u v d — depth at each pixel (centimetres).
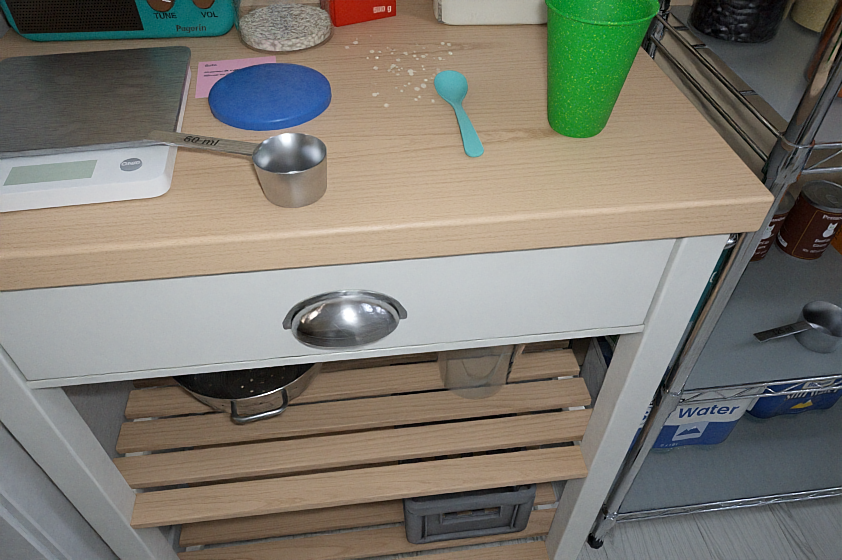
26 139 46.8
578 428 81.2
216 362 53.3
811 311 89.2
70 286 45.2
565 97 49.1
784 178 56.5
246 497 74.1
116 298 46.6
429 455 79.3
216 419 81.9
